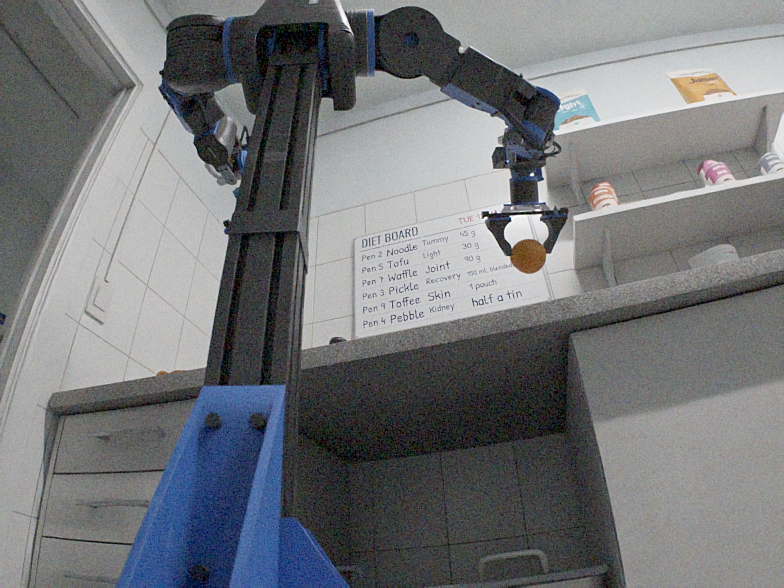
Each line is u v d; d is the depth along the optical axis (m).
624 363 0.707
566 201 1.631
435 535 1.184
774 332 0.647
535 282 1.483
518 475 1.207
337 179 2.054
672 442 0.622
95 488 0.869
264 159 0.465
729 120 1.410
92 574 0.764
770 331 0.650
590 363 0.724
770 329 0.651
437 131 2.032
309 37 0.631
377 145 2.099
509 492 1.189
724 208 1.249
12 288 2.258
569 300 0.750
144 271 1.447
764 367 0.626
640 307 0.718
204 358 1.667
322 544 1.073
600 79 1.925
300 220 0.420
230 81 0.654
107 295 1.248
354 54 0.594
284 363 0.342
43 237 1.173
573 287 1.449
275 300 0.383
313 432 1.115
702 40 1.891
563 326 0.752
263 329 0.357
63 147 2.295
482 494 1.208
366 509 1.274
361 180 2.003
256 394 0.322
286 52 0.589
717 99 1.362
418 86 2.195
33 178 2.440
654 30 1.933
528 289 1.477
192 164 1.829
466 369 0.863
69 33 1.336
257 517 0.228
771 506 0.526
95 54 1.408
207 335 1.717
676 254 1.395
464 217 1.708
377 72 2.124
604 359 0.720
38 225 2.505
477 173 1.828
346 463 1.337
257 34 0.605
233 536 0.266
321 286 1.754
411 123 2.115
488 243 1.616
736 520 0.535
